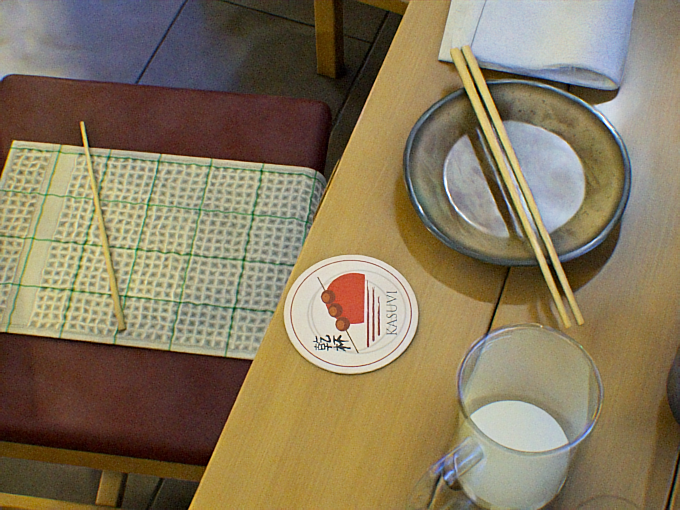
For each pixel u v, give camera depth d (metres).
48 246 1.175
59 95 1.272
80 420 1.085
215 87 1.844
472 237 0.857
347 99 1.828
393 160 0.909
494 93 0.917
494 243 0.855
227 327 1.127
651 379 0.815
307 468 0.787
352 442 0.796
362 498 0.776
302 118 1.251
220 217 1.189
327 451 0.793
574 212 0.872
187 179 1.212
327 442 0.796
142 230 1.182
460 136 0.907
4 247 1.175
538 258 0.835
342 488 0.780
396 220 0.882
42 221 1.190
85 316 1.135
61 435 1.084
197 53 1.878
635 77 0.946
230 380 1.103
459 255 0.867
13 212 1.196
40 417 1.087
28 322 1.133
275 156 1.227
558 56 0.933
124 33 1.902
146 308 1.139
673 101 0.933
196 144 1.237
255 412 0.808
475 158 0.897
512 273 0.858
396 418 0.804
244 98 1.266
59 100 1.269
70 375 1.108
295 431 0.801
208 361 1.113
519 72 0.947
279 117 1.252
